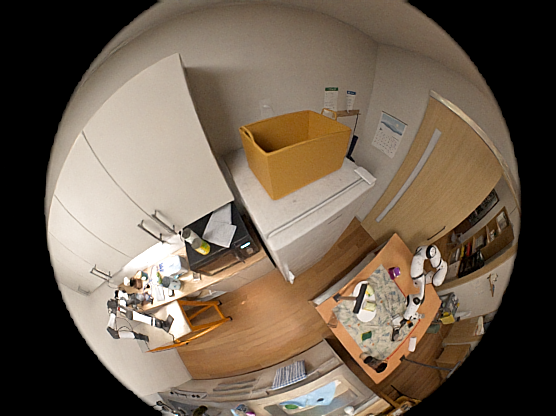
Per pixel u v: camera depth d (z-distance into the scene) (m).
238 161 0.663
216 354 0.987
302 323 1.307
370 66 0.627
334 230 0.697
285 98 0.667
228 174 0.865
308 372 0.554
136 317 0.371
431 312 0.530
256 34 0.290
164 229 0.478
